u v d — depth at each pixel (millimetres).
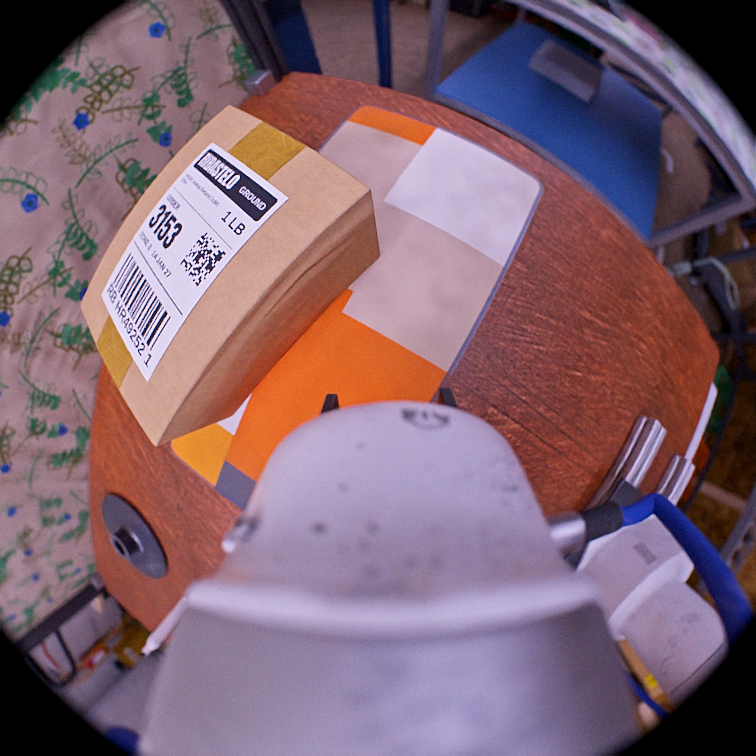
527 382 220
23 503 138
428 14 836
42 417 171
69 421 219
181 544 265
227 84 173
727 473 650
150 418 134
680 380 202
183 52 97
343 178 116
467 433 57
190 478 253
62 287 154
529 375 219
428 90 755
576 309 210
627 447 208
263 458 238
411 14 848
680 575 110
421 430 56
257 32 120
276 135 115
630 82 716
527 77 681
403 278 217
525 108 712
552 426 221
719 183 697
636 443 201
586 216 200
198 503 255
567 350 214
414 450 50
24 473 144
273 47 153
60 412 200
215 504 253
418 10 834
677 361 200
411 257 215
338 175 116
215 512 254
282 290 136
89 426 260
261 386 233
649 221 706
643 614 98
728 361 854
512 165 199
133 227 126
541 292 212
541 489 226
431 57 566
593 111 664
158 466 256
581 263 206
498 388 222
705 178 745
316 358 227
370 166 210
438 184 207
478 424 63
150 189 123
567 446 221
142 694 871
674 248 892
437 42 478
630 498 183
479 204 206
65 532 222
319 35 924
